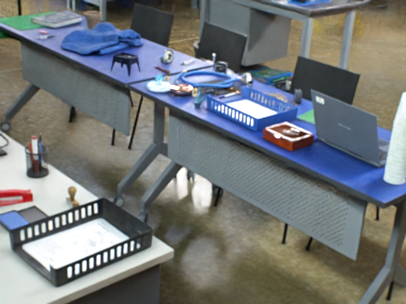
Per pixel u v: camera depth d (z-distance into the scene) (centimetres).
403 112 240.1
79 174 412.8
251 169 304.6
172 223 365.0
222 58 435.2
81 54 381.8
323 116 274.1
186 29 753.9
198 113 306.6
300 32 768.3
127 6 844.8
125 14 804.8
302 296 310.9
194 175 409.9
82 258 185.7
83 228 211.4
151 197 361.0
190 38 719.4
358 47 721.2
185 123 332.8
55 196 230.5
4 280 185.4
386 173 252.2
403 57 694.1
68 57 375.9
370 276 328.6
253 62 543.6
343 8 491.1
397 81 618.3
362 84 604.8
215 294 308.9
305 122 303.2
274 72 544.1
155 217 369.9
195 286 313.7
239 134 286.5
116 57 351.3
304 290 315.3
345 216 269.4
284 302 306.1
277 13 495.9
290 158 266.7
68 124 484.5
